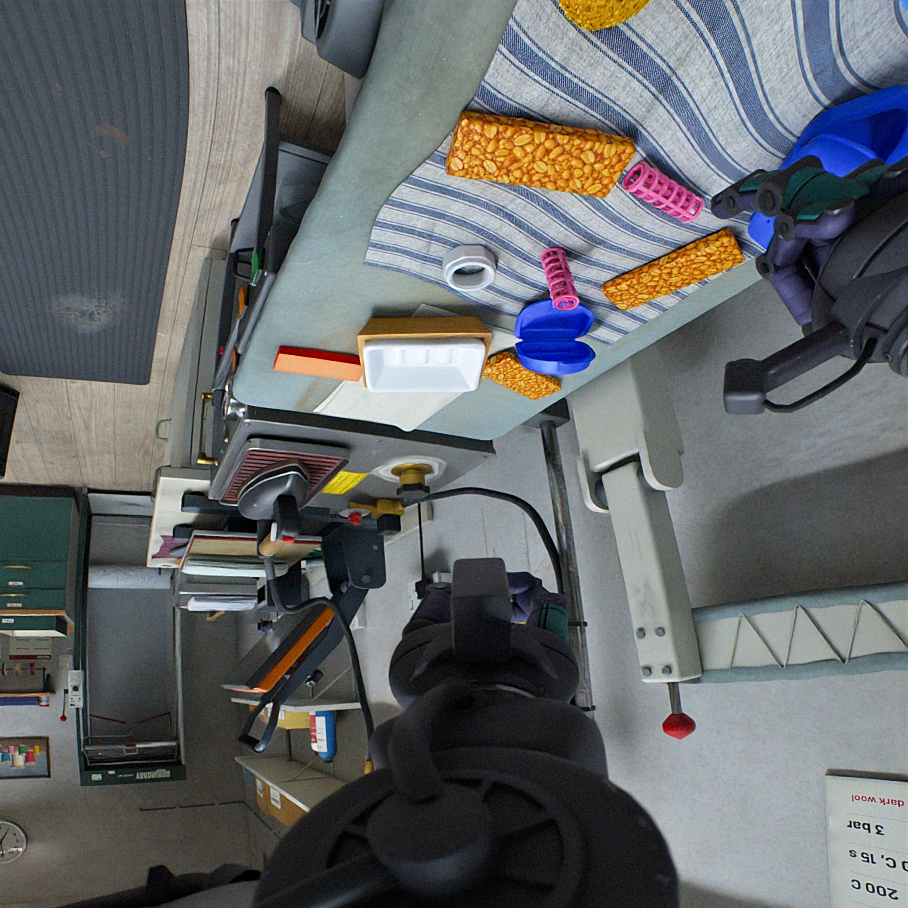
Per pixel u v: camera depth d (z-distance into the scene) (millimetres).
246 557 1294
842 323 147
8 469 2534
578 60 252
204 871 3264
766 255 169
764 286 577
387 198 344
